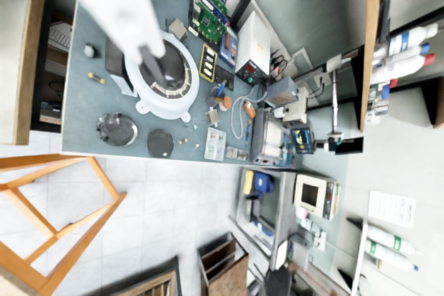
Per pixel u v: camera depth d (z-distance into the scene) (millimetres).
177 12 356
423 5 343
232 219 1489
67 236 675
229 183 1542
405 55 329
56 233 581
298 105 737
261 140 586
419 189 590
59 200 646
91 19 242
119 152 298
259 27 442
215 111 448
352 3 387
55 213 638
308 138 868
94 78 252
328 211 777
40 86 281
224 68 490
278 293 1321
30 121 225
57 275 283
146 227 966
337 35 502
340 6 403
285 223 953
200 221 1305
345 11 414
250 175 1425
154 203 995
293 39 562
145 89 235
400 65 316
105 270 804
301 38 550
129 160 862
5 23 182
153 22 95
